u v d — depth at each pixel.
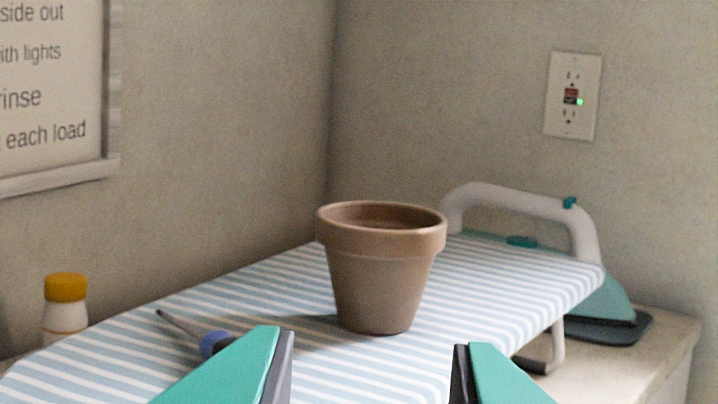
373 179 1.638
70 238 1.208
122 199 1.273
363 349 0.913
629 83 1.429
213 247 1.449
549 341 1.294
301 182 1.618
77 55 1.156
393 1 1.575
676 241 1.432
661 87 1.410
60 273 1.079
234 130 1.446
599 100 1.452
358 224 1.001
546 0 1.465
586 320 1.345
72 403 0.772
